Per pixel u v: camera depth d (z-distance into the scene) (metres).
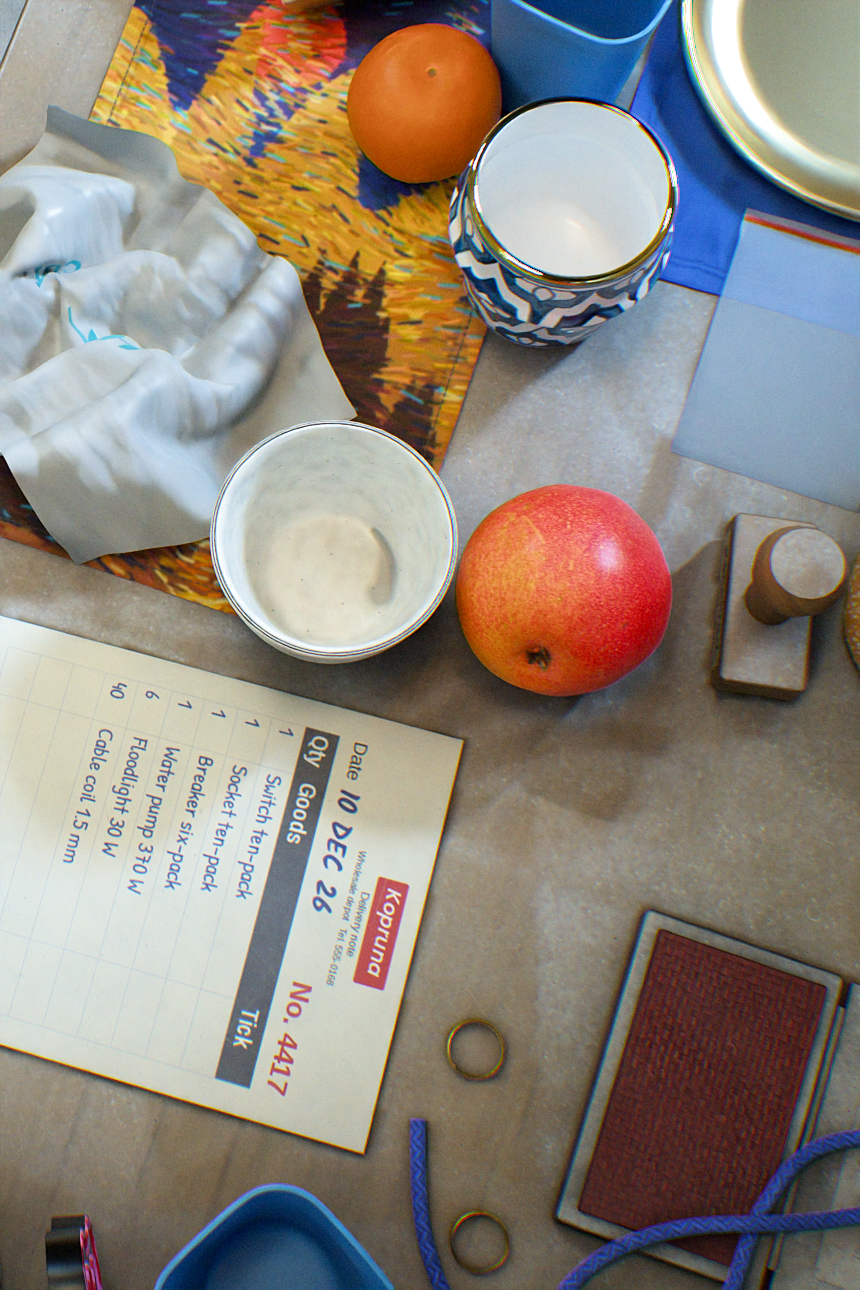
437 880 0.780
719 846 0.773
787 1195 0.731
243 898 0.782
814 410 0.815
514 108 0.848
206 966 0.777
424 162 0.815
